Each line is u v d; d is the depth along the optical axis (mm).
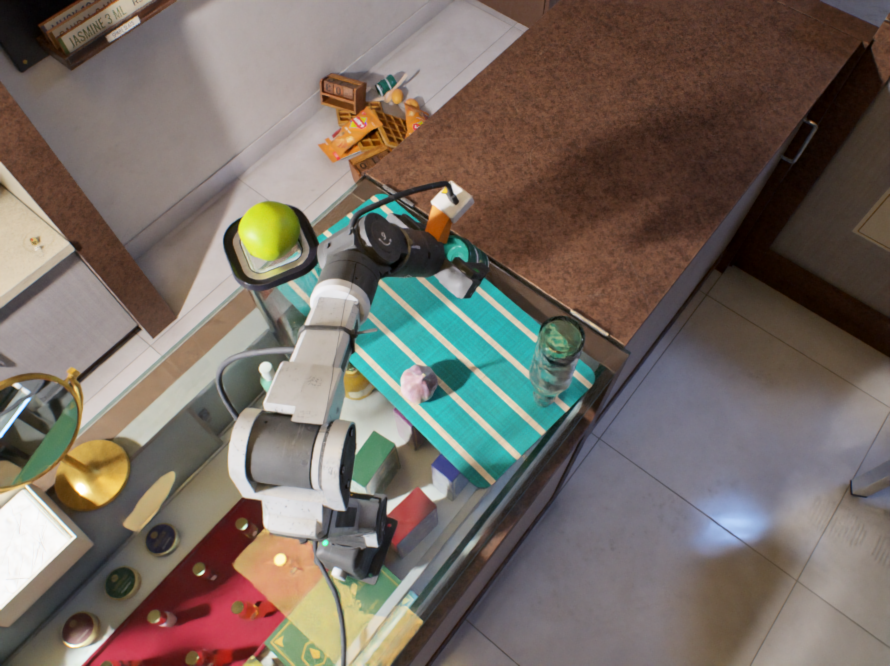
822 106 1561
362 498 822
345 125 2319
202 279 2154
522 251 1162
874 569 1761
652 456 1896
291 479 554
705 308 2113
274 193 2311
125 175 1970
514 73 1357
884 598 1729
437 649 1585
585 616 1707
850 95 1522
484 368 1059
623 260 1155
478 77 1351
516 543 1695
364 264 685
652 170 1245
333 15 2271
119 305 1902
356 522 761
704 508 1831
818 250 1912
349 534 753
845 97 1533
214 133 2150
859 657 1667
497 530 1179
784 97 1330
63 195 1526
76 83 1692
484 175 1238
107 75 1746
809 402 1972
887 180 1631
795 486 1859
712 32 1413
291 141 2417
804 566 1764
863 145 1607
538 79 1349
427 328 1091
